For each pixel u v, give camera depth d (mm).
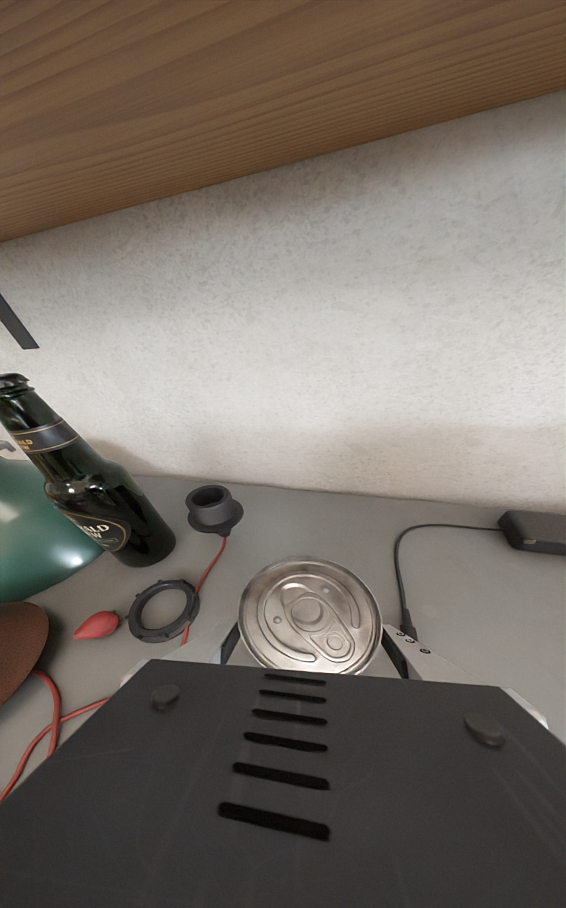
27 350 319
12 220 193
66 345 299
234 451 357
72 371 325
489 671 164
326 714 56
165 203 187
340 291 199
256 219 181
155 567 259
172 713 56
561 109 126
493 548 242
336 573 143
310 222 176
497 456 265
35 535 249
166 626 198
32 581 242
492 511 283
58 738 155
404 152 146
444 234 164
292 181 164
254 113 116
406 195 157
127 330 266
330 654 109
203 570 251
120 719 54
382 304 198
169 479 405
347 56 94
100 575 257
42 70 88
